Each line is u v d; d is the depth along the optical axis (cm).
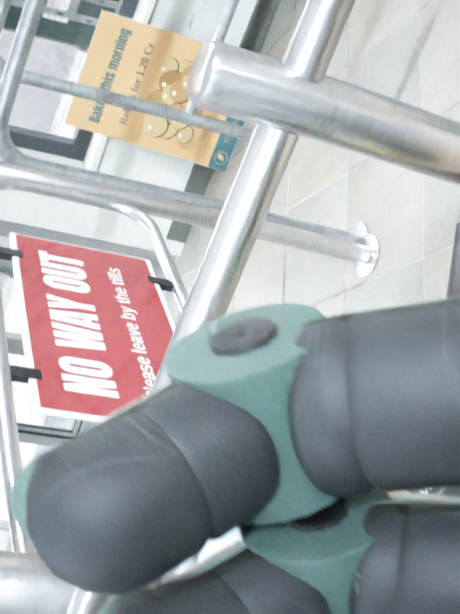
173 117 271.2
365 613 6.3
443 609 6.1
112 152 317.3
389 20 233.3
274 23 303.8
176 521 5.8
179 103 306.2
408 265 208.6
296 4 289.8
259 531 6.8
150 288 165.6
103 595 82.0
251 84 58.5
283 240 213.6
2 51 1041.8
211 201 212.4
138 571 5.8
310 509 6.5
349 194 238.7
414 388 5.8
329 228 226.0
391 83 227.8
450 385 5.7
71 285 155.7
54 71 676.0
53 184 190.6
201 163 317.8
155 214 201.3
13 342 328.8
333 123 61.5
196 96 59.0
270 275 273.5
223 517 6.1
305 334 6.3
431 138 64.4
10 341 328.2
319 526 6.6
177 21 297.7
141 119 307.5
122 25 290.5
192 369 6.4
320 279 245.4
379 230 222.4
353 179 238.0
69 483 5.7
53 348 136.5
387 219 219.8
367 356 6.0
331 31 58.6
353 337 6.1
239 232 65.2
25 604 89.1
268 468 6.2
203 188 333.8
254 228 65.4
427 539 6.3
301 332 6.4
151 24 295.9
